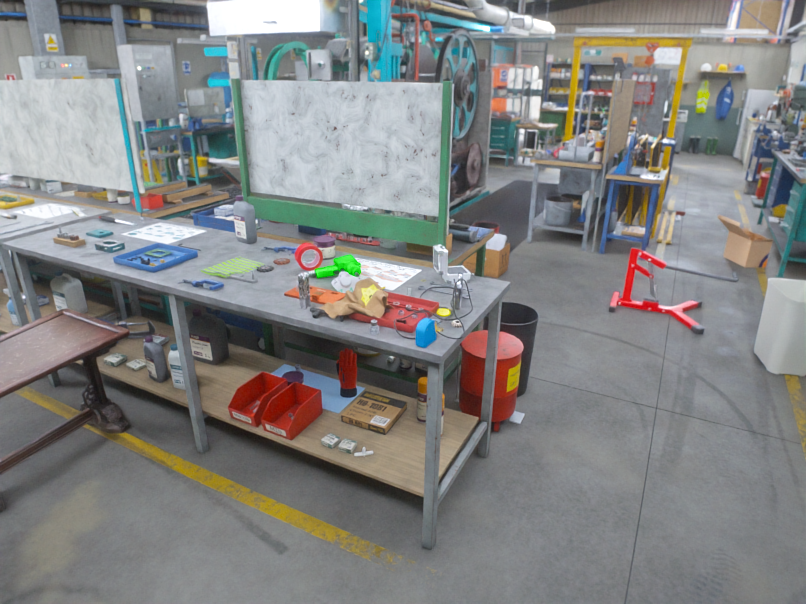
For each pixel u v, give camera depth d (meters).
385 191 2.442
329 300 1.987
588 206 5.207
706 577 1.890
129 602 1.780
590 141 6.695
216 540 2.037
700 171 9.946
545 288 4.447
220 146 8.143
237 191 7.827
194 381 2.368
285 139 2.594
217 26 5.275
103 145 3.171
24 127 3.488
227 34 5.254
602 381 3.123
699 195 7.948
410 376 2.774
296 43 6.656
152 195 3.361
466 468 2.433
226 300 2.003
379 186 2.447
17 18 8.029
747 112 11.151
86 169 3.328
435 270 2.320
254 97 2.590
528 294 4.325
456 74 6.444
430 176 2.314
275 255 2.486
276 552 1.992
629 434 2.664
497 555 1.990
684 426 2.724
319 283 2.169
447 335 1.758
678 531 2.090
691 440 2.619
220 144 8.129
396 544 2.035
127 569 1.902
